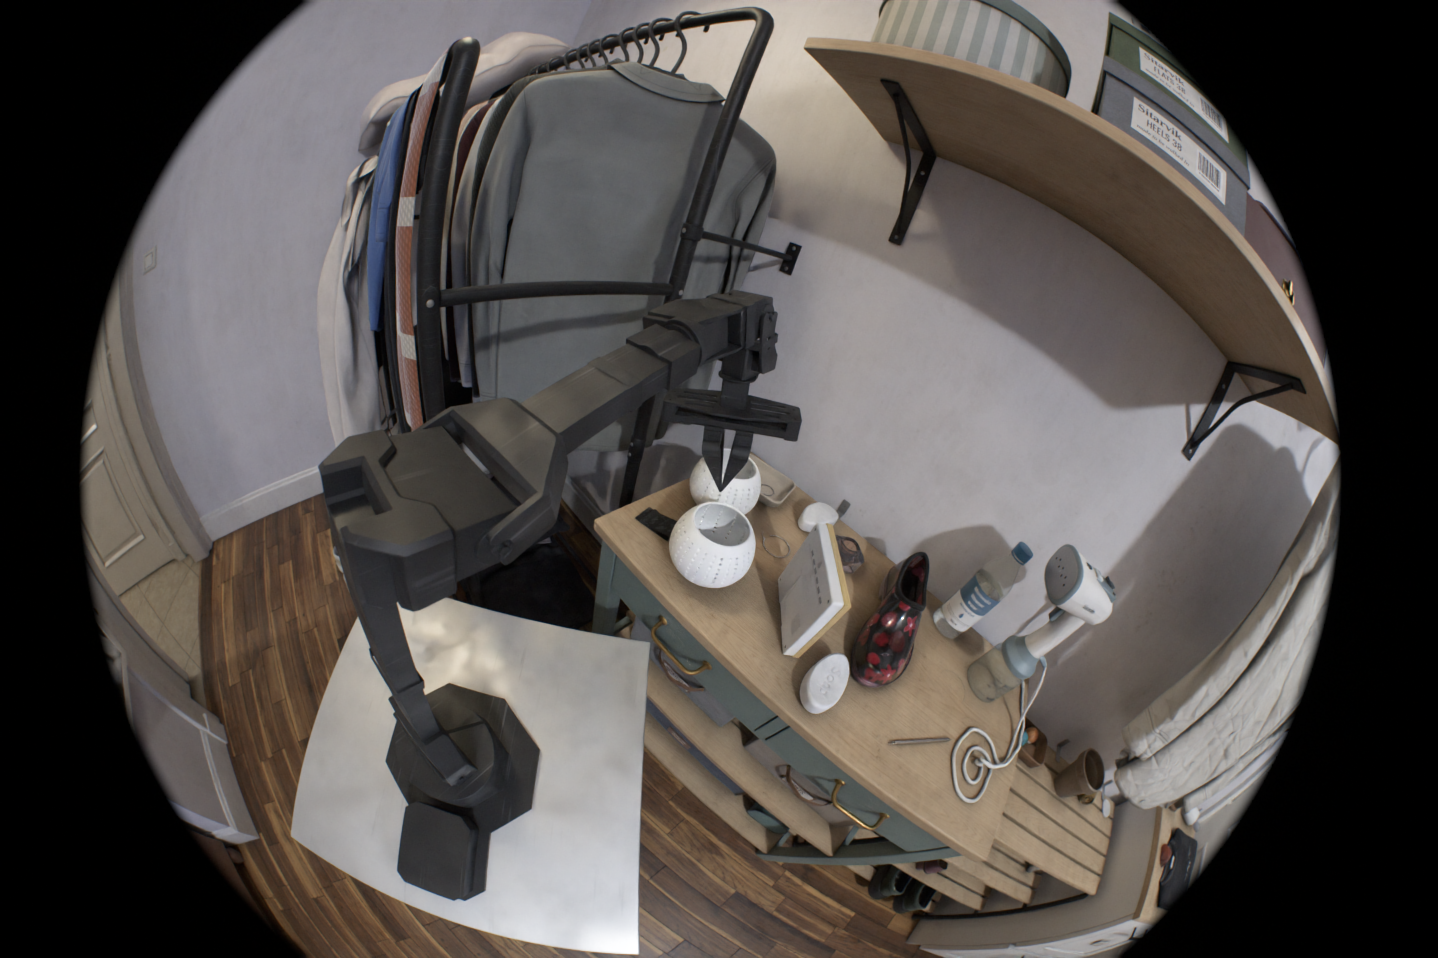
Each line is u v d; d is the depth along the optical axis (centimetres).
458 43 11.8
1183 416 26.2
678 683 67.1
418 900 15.1
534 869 25.7
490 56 42.9
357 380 65.6
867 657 45.7
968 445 55.2
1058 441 44.1
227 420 61.7
